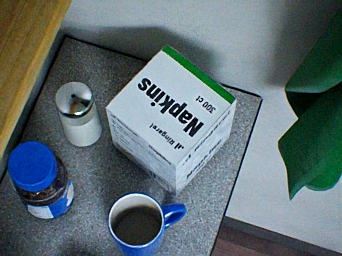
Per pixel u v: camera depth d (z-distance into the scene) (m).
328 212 1.655
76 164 1.172
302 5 0.936
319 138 0.868
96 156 1.177
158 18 1.097
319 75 0.783
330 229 1.768
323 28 0.969
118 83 1.223
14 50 0.509
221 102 1.038
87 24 1.195
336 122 0.814
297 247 2.008
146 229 1.129
